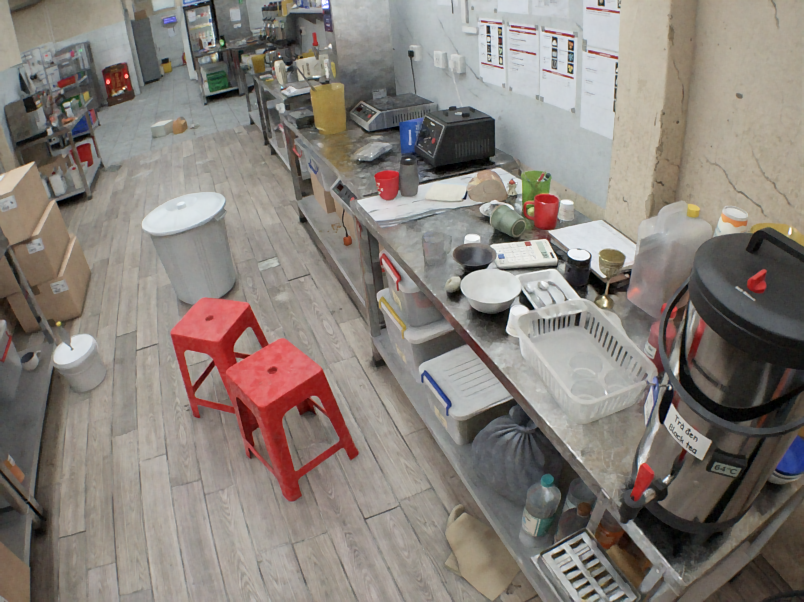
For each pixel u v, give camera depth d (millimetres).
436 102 2689
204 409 2177
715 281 532
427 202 1820
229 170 4693
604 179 1697
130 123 7444
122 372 2411
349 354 2417
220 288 2843
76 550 1572
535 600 1400
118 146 6261
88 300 3014
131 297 2990
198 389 2284
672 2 1036
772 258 545
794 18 831
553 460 1413
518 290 1252
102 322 2793
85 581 1468
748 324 483
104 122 8029
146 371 2407
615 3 1325
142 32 10577
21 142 3996
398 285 1761
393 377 2272
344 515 1719
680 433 637
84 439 2040
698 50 1134
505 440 1442
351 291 2839
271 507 1756
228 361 1894
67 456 1956
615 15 1347
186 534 1659
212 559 1577
